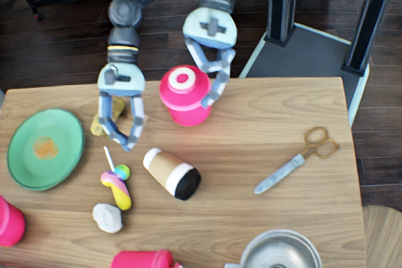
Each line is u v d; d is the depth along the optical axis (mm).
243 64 1766
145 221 662
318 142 695
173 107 680
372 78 1643
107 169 724
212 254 619
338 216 622
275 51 1452
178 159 666
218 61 599
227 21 582
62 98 829
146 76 1800
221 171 694
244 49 1812
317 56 1417
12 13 2240
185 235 641
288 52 1442
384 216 891
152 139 746
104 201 691
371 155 1456
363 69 1326
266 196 659
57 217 684
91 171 726
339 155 680
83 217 679
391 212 892
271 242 577
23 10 2233
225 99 773
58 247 653
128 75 655
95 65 1881
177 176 631
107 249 643
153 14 2019
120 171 693
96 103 809
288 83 774
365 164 1441
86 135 770
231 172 691
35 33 2088
